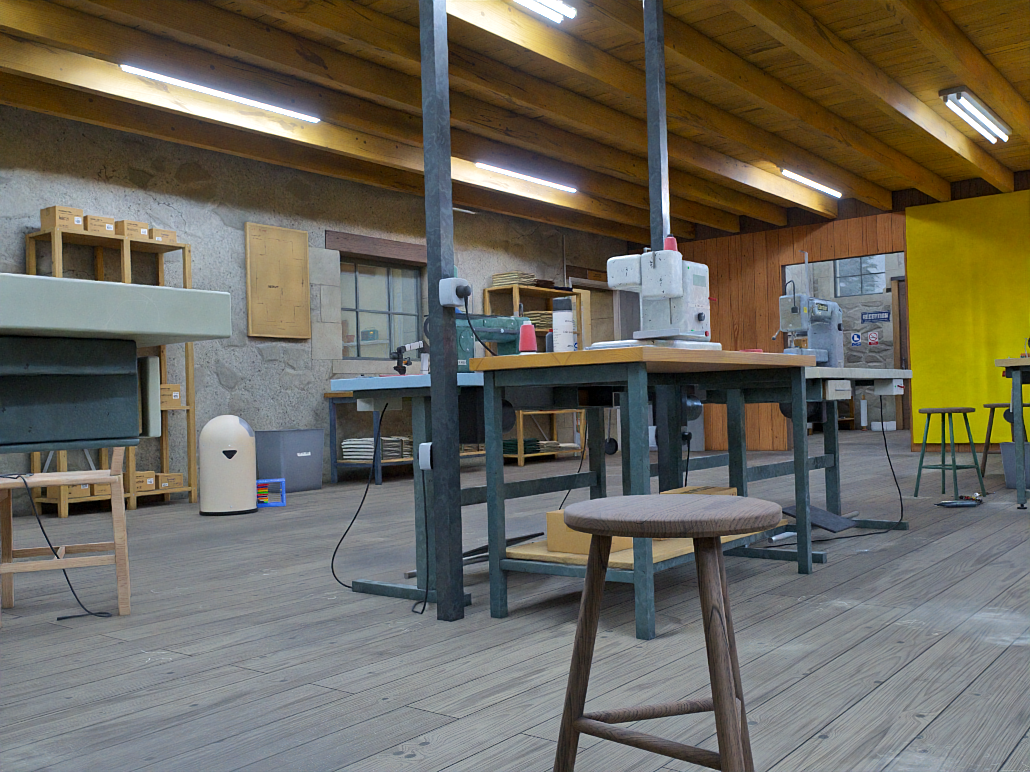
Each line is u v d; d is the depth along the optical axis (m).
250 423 7.975
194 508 6.665
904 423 16.810
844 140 7.768
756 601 3.086
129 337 0.807
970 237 10.100
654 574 3.612
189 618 3.093
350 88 6.065
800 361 3.454
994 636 2.572
